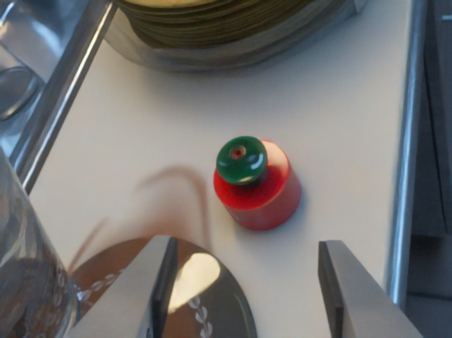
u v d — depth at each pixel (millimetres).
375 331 115
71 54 355
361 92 262
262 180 227
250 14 271
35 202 296
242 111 281
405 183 242
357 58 274
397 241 228
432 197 833
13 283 126
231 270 232
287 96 276
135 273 139
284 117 269
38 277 139
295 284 219
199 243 245
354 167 240
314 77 277
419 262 1076
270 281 223
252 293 223
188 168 272
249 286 225
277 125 268
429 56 588
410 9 282
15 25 588
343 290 131
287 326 211
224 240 242
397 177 233
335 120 258
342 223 227
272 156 234
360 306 124
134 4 287
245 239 238
